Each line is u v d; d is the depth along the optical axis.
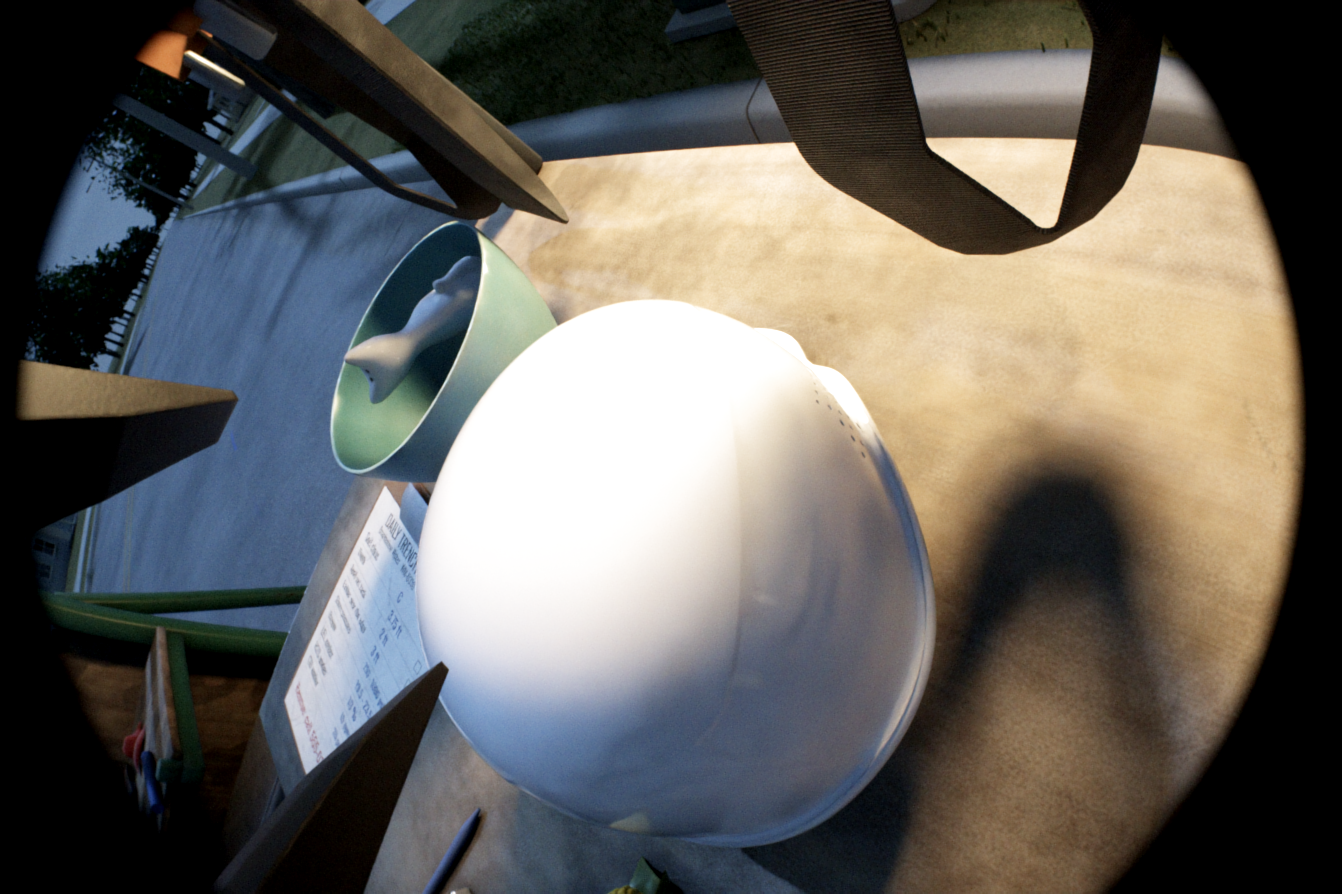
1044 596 0.207
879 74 0.139
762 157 0.381
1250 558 0.165
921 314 0.276
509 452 0.179
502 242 0.581
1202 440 0.187
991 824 0.191
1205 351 0.193
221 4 0.223
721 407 0.162
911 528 0.194
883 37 0.128
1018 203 0.260
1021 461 0.227
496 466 0.180
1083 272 0.232
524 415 0.186
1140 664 0.179
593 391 0.173
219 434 0.071
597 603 0.140
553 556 0.148
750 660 0.141
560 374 0.188
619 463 0.153
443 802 0.374
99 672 1.012
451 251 0.408
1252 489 0.171
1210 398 0.188
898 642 0.177
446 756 0.387
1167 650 0.175
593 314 0.219
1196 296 0.200
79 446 0.051
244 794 1.089
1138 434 0.202
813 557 0.152
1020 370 0.238
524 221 0.565
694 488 0.147
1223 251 0.196
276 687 0.602
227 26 0.243
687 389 0.165
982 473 0.236
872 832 0.215
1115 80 0.127
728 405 0.163
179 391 0.061
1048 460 0.221
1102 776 0.174
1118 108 0.138
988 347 0.250
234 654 1.171
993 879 0.183
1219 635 0.165
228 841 1.094
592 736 0.140
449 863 0.344
